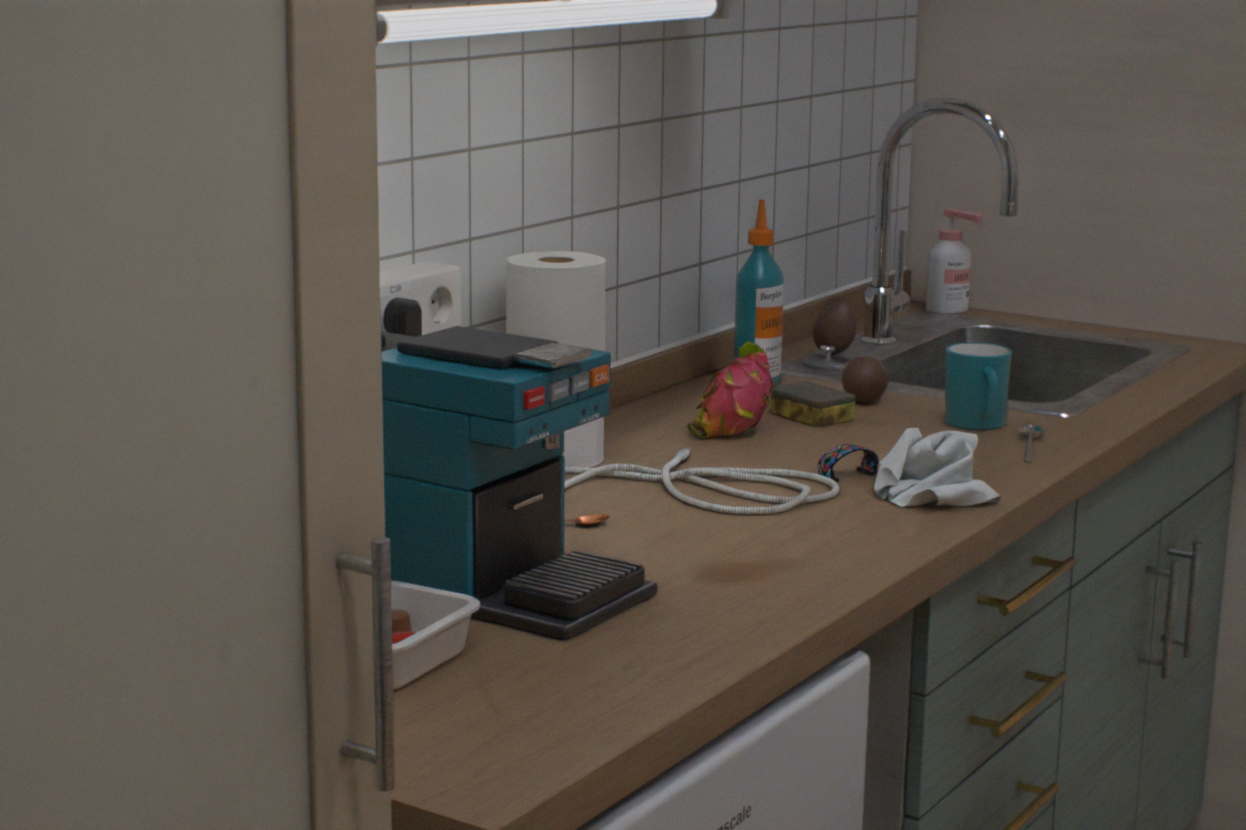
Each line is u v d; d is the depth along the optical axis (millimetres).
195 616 1168
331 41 1186
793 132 2825
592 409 1805
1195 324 2974
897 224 3159
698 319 2678
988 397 2391
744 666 1674
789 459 2295
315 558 1244
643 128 2495
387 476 1798
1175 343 2928
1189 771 3024
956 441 2157
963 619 2148
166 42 1082
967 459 2147
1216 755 3095
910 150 3159
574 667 1668
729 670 1665
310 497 1231
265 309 1180
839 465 2273
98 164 1054
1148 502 2645
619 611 1790
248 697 1217
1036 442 2380
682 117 2569
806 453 2321
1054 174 3046
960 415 2433
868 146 3032
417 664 1626
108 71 1051
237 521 1186
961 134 3116
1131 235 3000
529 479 1823
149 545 1128
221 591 1183
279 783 1254
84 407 1071
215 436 1160
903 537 2019
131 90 1066
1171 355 2831
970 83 3091
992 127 2724
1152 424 2485
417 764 1477
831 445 2356
